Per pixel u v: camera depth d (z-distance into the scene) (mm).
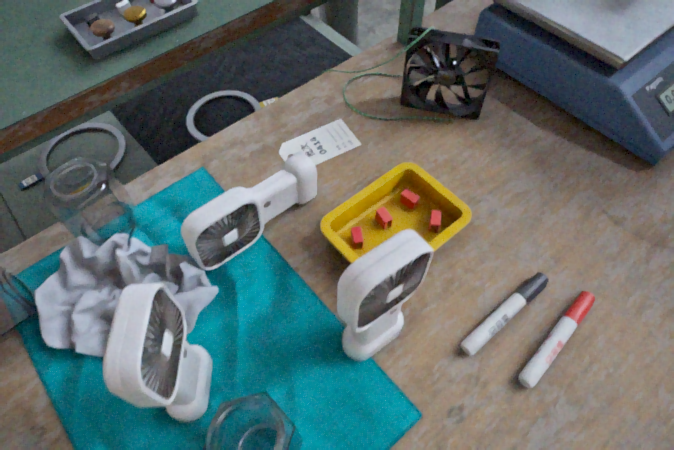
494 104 712
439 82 661
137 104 1631
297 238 587
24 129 724
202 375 471
